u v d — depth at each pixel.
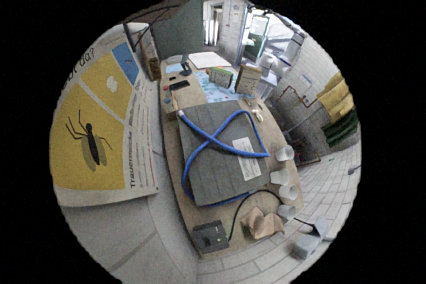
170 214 0.284
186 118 0.295
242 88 0.438
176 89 0.479
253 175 0.258
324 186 0.313
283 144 0.390
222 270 0.181
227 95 0.468
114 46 0.057
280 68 0.545
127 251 0.062
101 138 0.082
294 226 0.246
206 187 0.247
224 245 0.231
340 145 0.415
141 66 0.282
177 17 0.250
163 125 0.410
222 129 0.290
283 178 0.307
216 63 0.582
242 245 0.259
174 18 0.254
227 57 2.197
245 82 0.395
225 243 0.233
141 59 0.273
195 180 0.255
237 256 0.241
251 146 0.284
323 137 0.709
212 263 0.233
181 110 0.322
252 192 0.314
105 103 0.088
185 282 0.096
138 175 0.155
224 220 0.299
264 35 1.077
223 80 0.442
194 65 0.584
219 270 0.183
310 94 0.702
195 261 0.240
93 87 0.055
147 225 0.149
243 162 0.269
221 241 0.236
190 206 0.315
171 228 0.242
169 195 0.347
